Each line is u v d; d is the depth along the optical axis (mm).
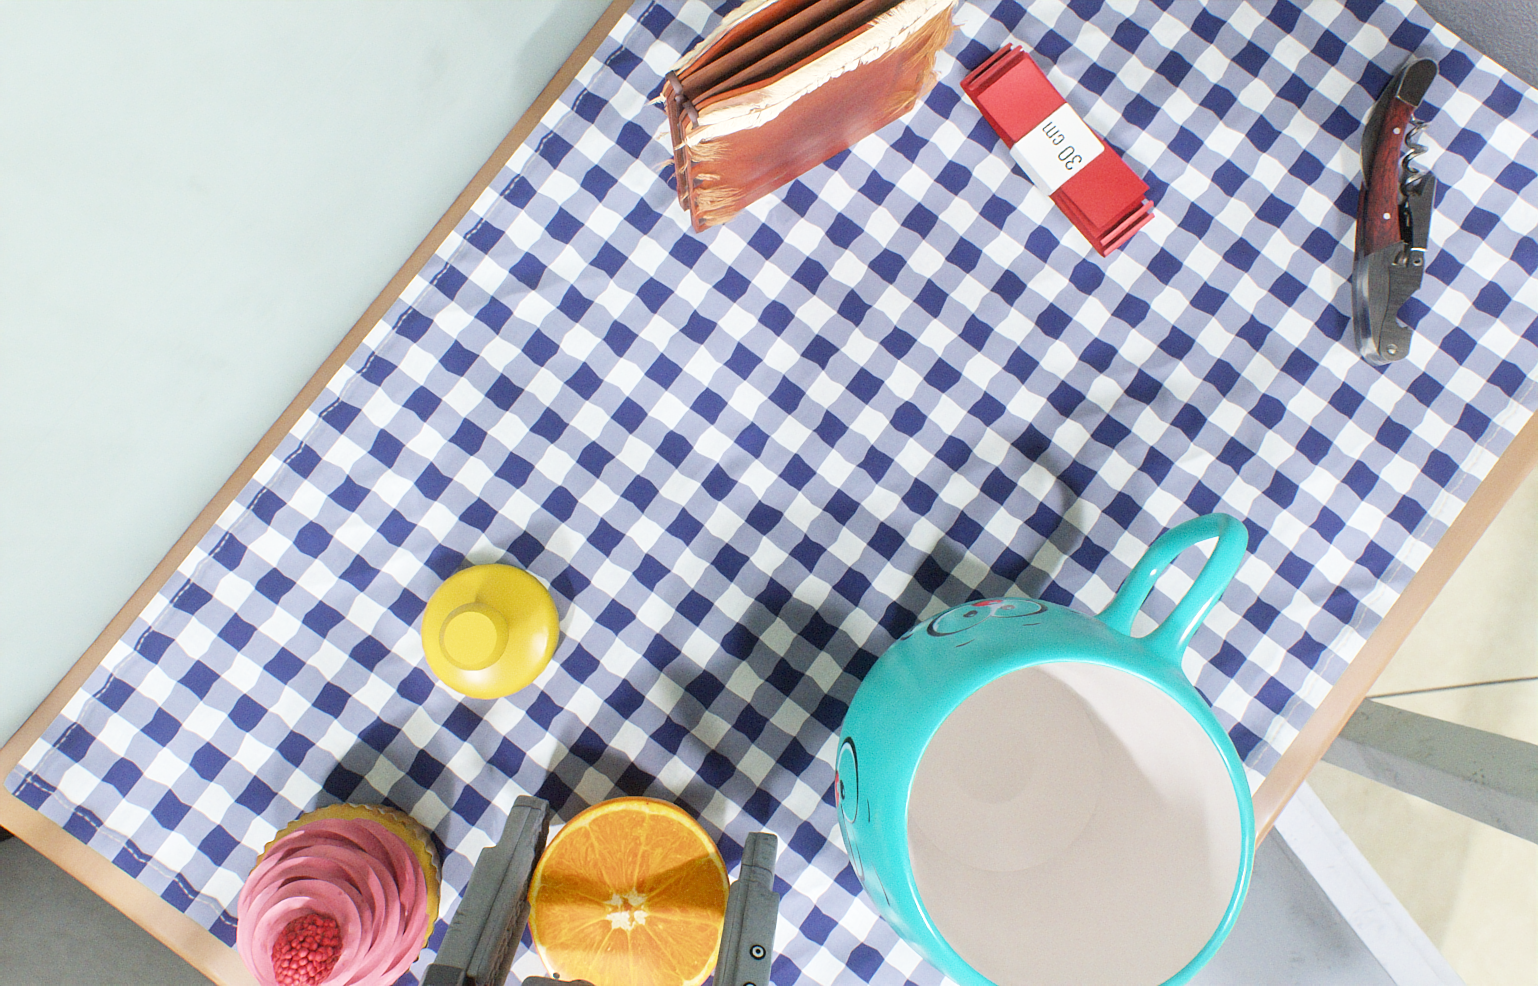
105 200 269
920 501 431
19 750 420
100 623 416
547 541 427
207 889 417
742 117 335
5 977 509
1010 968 342
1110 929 359
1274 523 433
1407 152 444
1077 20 445
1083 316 437
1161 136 443
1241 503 434
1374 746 744
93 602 400
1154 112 443
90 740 420
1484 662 1275
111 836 418
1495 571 1282
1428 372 438
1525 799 609
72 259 273
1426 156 444
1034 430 434
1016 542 430
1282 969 933
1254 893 936
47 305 276
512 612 411
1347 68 446
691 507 429
